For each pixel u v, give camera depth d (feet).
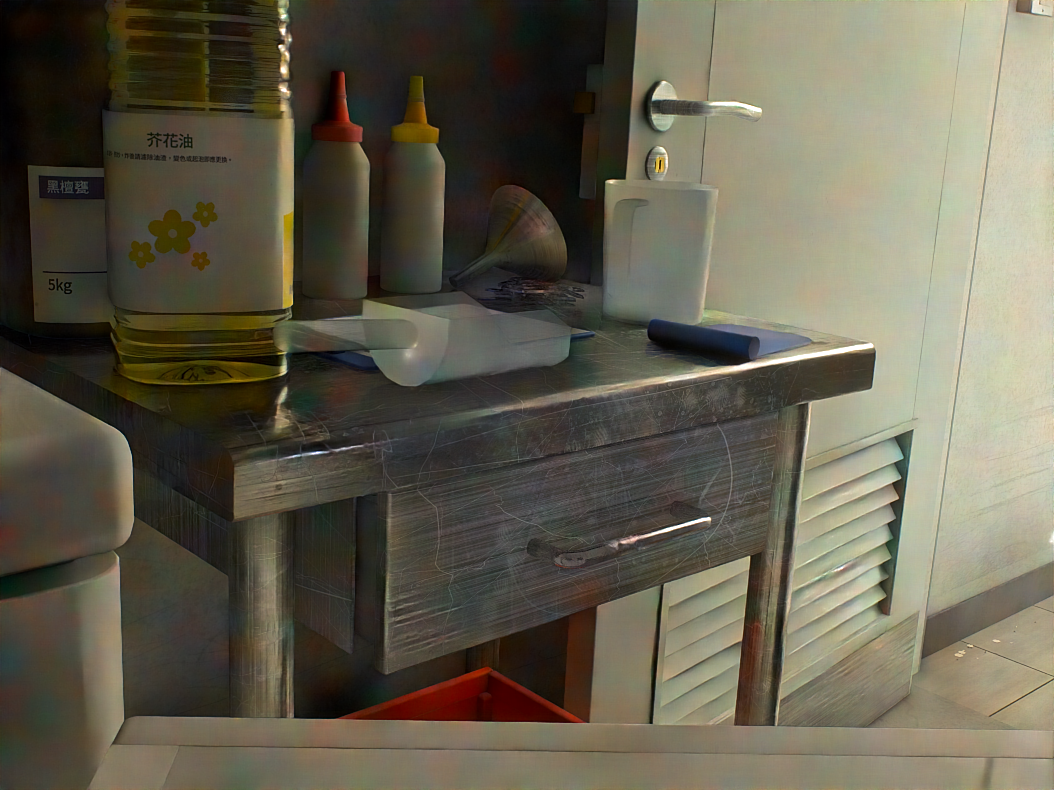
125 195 2.406
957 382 7.119
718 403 2.946
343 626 2.571
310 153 3.538
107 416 2.465
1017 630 8.239
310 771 1.480
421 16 4.267
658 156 4.288
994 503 7.977
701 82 4.431
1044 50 7.186
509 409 2.505
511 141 4.652
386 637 2.459
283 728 1.575
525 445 2.545
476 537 2.562
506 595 2.657
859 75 5.304
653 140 4.281
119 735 1.542
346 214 3.542
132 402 2.368
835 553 6.188
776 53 4.770
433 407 2.442
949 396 6.775
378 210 4.316
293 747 1.534
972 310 7.260
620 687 4.805
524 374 2.770
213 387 2.509
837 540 6.129
